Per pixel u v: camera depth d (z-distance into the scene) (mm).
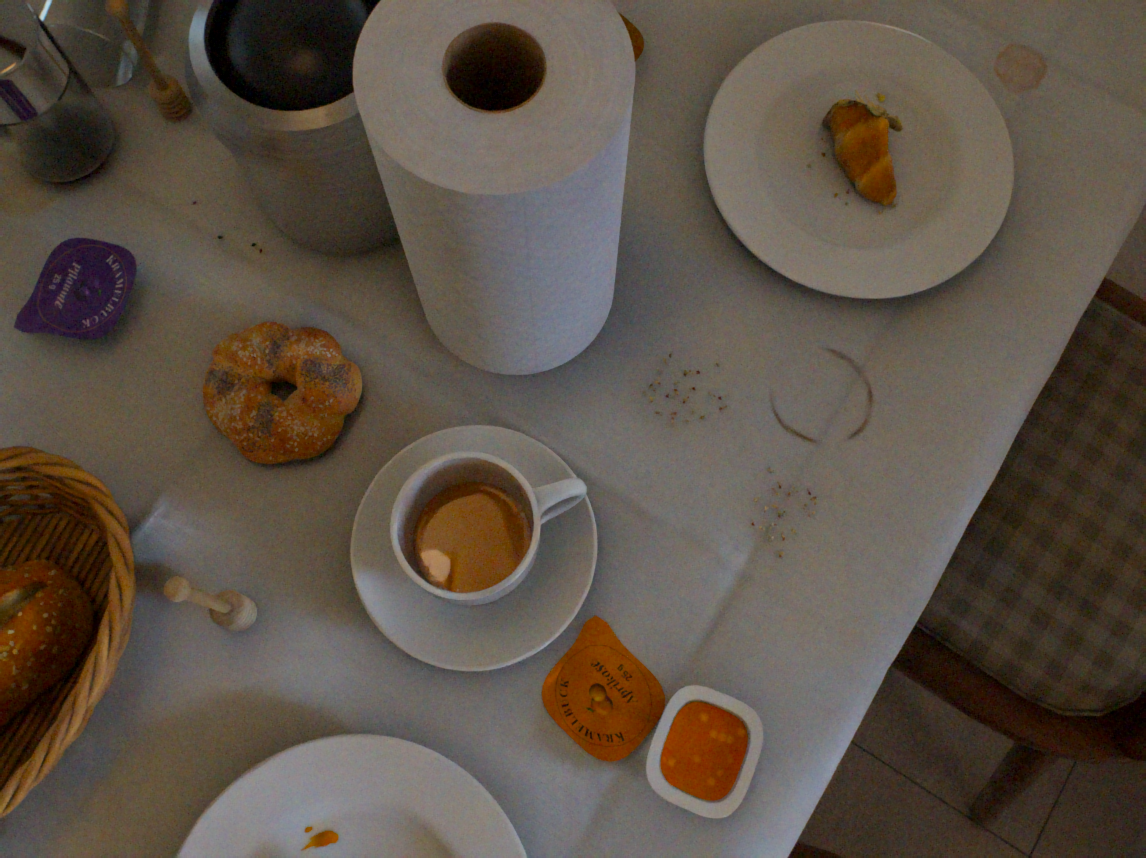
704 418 678
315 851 594
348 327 692
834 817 1323
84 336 664
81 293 671
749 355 690
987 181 708
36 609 587
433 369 683
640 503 661
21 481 615
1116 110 747
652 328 694
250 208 714
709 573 650
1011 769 1137
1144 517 942
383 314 694
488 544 619
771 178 718
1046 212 724
